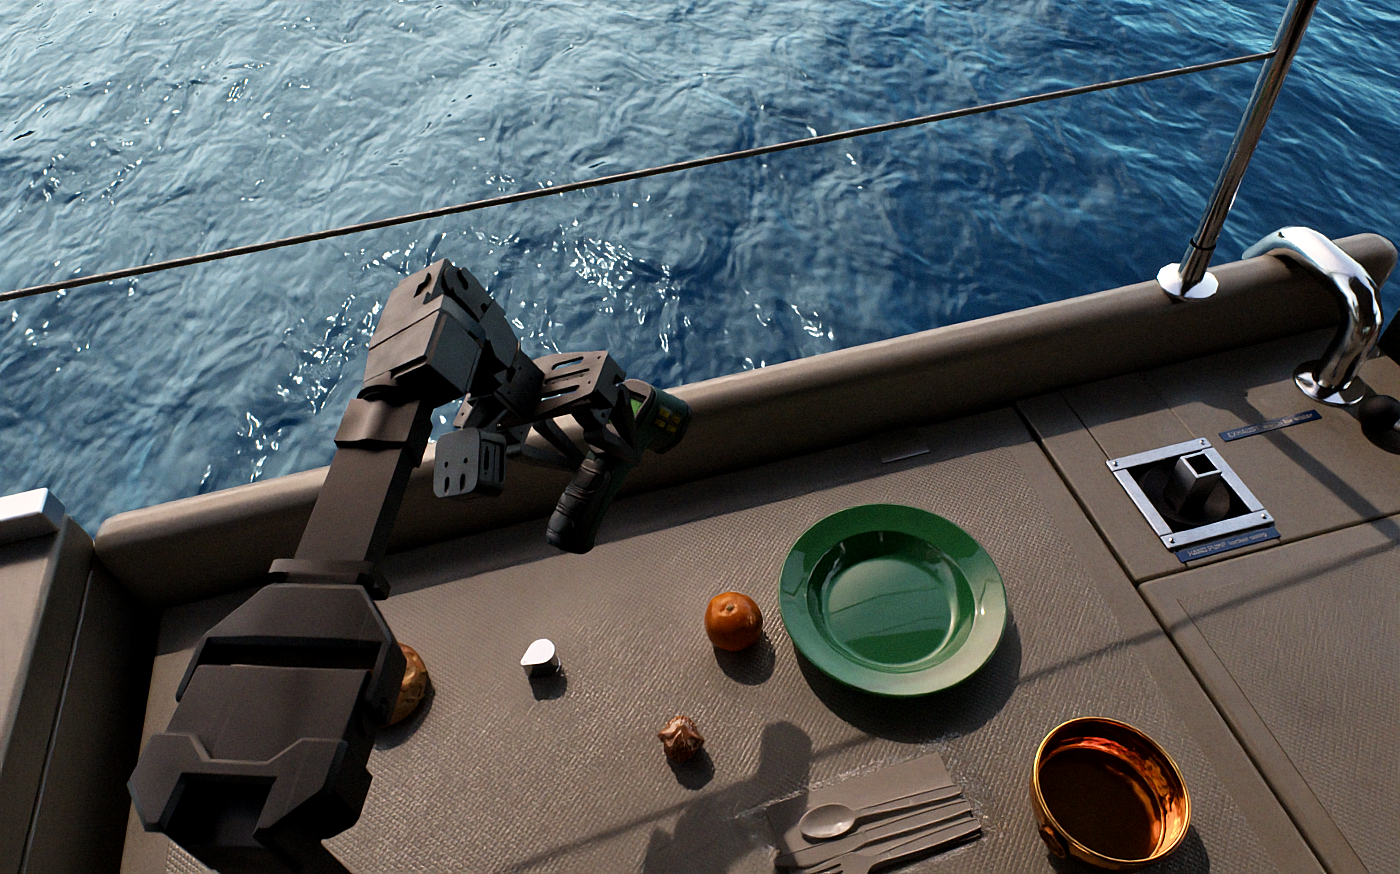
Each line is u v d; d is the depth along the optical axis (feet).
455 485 2.090
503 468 2.119
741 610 3.007
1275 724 2.832
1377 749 2.764
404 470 1.817
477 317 2.093
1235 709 2.875
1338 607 3.080
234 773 1.374
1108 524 3.356
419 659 3.066
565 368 2.289
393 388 1.862
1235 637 3.029
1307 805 2.675
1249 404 3.698
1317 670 2.938
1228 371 3.824
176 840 1.357
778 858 2.638
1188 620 3.085
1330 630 3.027
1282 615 3.072
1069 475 3.514
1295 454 3.519
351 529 1.693
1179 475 3.363
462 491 2.075
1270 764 2.758
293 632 1.547
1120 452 3.573
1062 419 3.702
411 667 3.028
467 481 2.069
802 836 2.683
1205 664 2.978
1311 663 2.955
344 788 1.397
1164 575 3.216
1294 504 3.368
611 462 2.510
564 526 2.475
